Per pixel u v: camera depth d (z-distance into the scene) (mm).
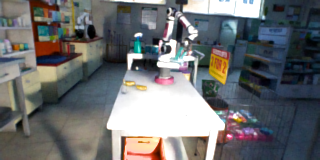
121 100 1142
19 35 2222
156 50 2043
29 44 2260
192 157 1758
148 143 1482
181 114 962
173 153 1551
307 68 3460
